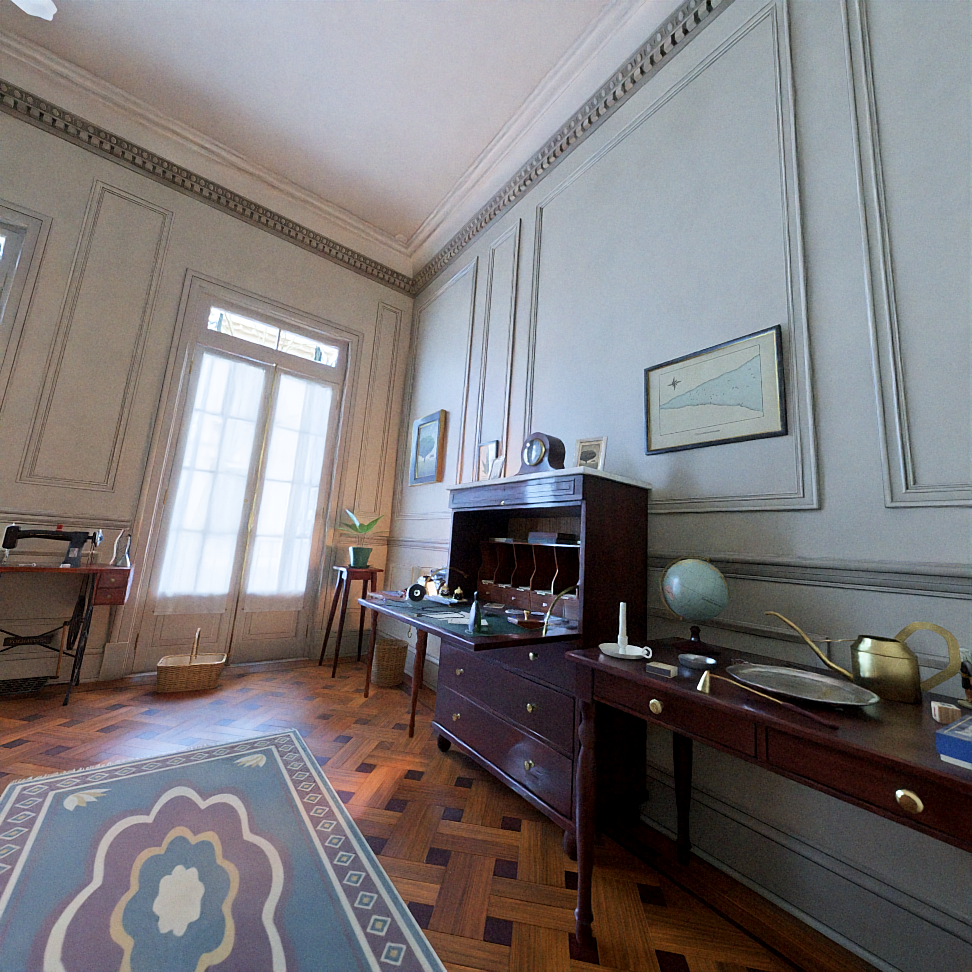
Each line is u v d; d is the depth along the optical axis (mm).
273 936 1074
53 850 1303
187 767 1803
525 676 1691
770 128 1712
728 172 1829
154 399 3055
